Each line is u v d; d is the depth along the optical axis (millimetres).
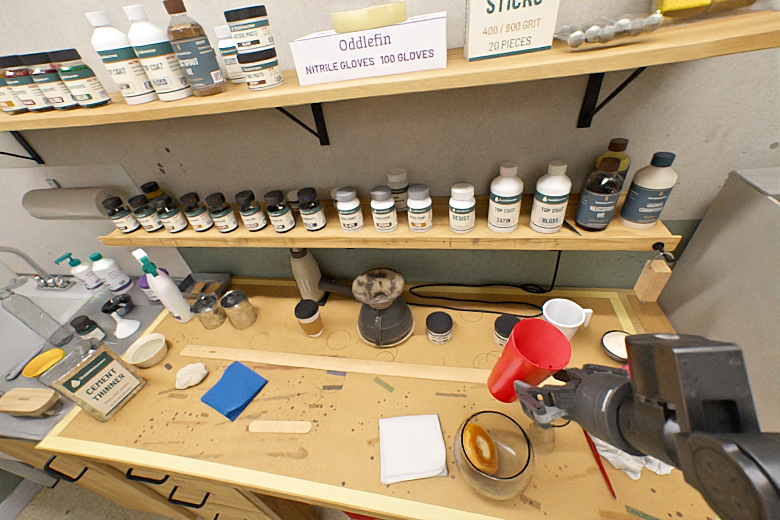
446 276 1021
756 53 573
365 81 506
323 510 1376
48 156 1021
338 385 808
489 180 798
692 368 269
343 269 1087
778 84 594
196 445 740
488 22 477
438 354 837
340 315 986
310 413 762
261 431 742
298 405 781
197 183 976
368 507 606
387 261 1028
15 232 1302
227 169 923
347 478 647
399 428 691
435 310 951
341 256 1052
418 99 712
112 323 1143
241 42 533
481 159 769
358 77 530
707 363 268
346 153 825
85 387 763
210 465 702
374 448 684
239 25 518
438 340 849
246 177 928
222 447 728
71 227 1218
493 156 759
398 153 799
